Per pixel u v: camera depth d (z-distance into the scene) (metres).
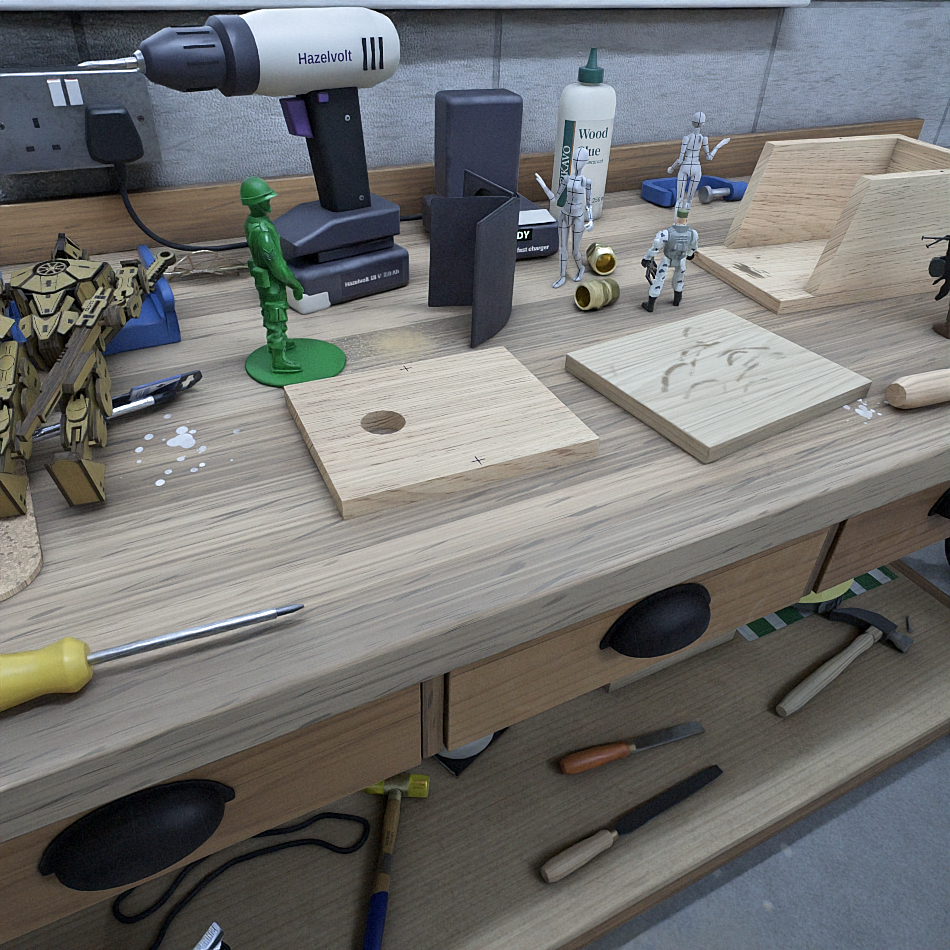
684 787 1.049
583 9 0.916
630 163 1.048
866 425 0.578
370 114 0.868
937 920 1.142
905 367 0.659
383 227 0.715
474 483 0.495
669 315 0.730
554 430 0.528
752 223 0.834
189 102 0.779
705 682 1.206
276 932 0.887
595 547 0.453
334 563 0.433
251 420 0.552
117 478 0.490
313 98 0.629
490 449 0.507
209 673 0.368
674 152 1.072
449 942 0.885
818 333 0.709
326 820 0.999
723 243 0.904
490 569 0.434
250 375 0.600
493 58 0.899
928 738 1.198
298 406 0.542
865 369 0.653
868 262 0.744
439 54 0.867
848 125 1.205
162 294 0.609
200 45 0.553
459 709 0.512
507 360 0.610
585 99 0.861
